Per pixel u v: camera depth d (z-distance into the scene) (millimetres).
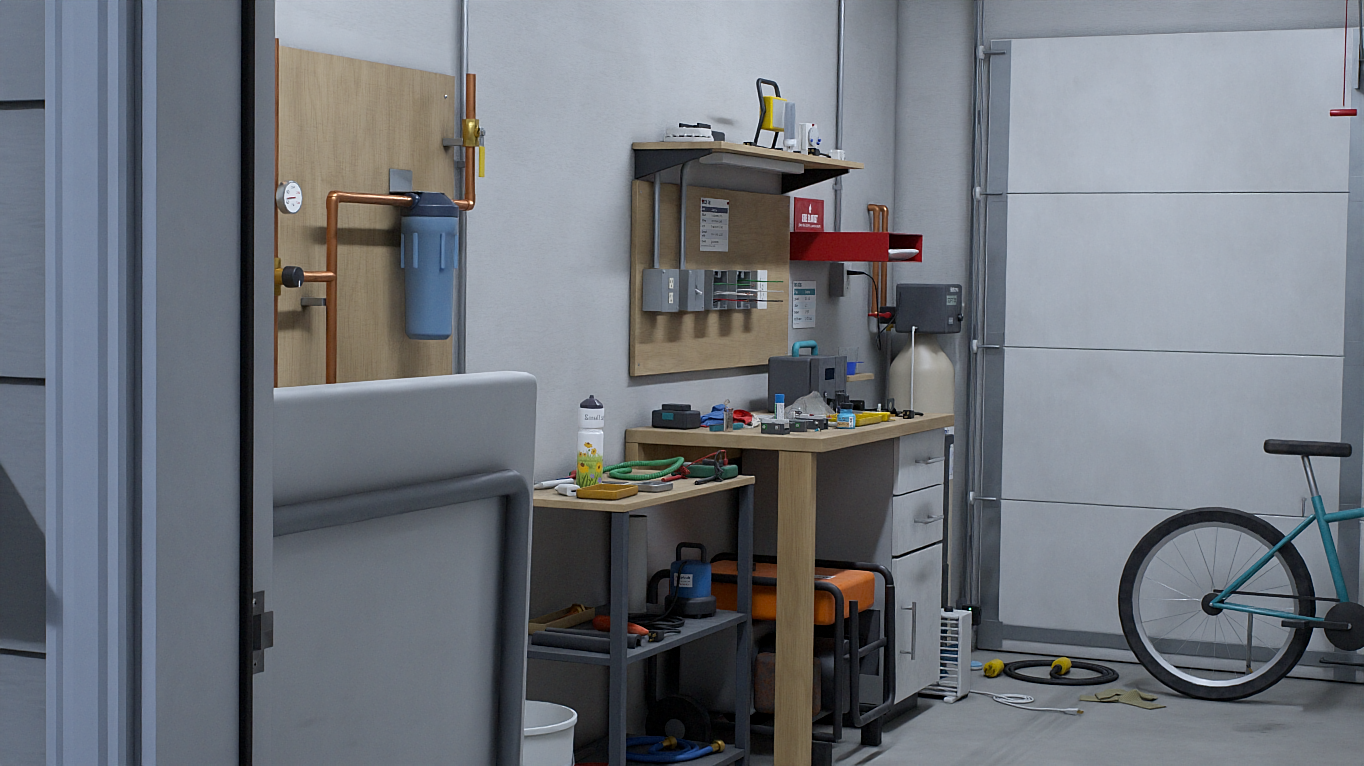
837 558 6119
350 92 4342
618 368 5564
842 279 6964
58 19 1315
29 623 1368
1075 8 7250
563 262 5260
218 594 1382
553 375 5233
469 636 1983
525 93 5053
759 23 6357
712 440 5504
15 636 1373
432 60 4664
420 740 1914
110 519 1322
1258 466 7012
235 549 1397
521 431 2048
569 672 5367
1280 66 6927
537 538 5186
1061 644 7315
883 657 6072
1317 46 6876
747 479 5348
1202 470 7089
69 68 1314
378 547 1829
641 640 4900
